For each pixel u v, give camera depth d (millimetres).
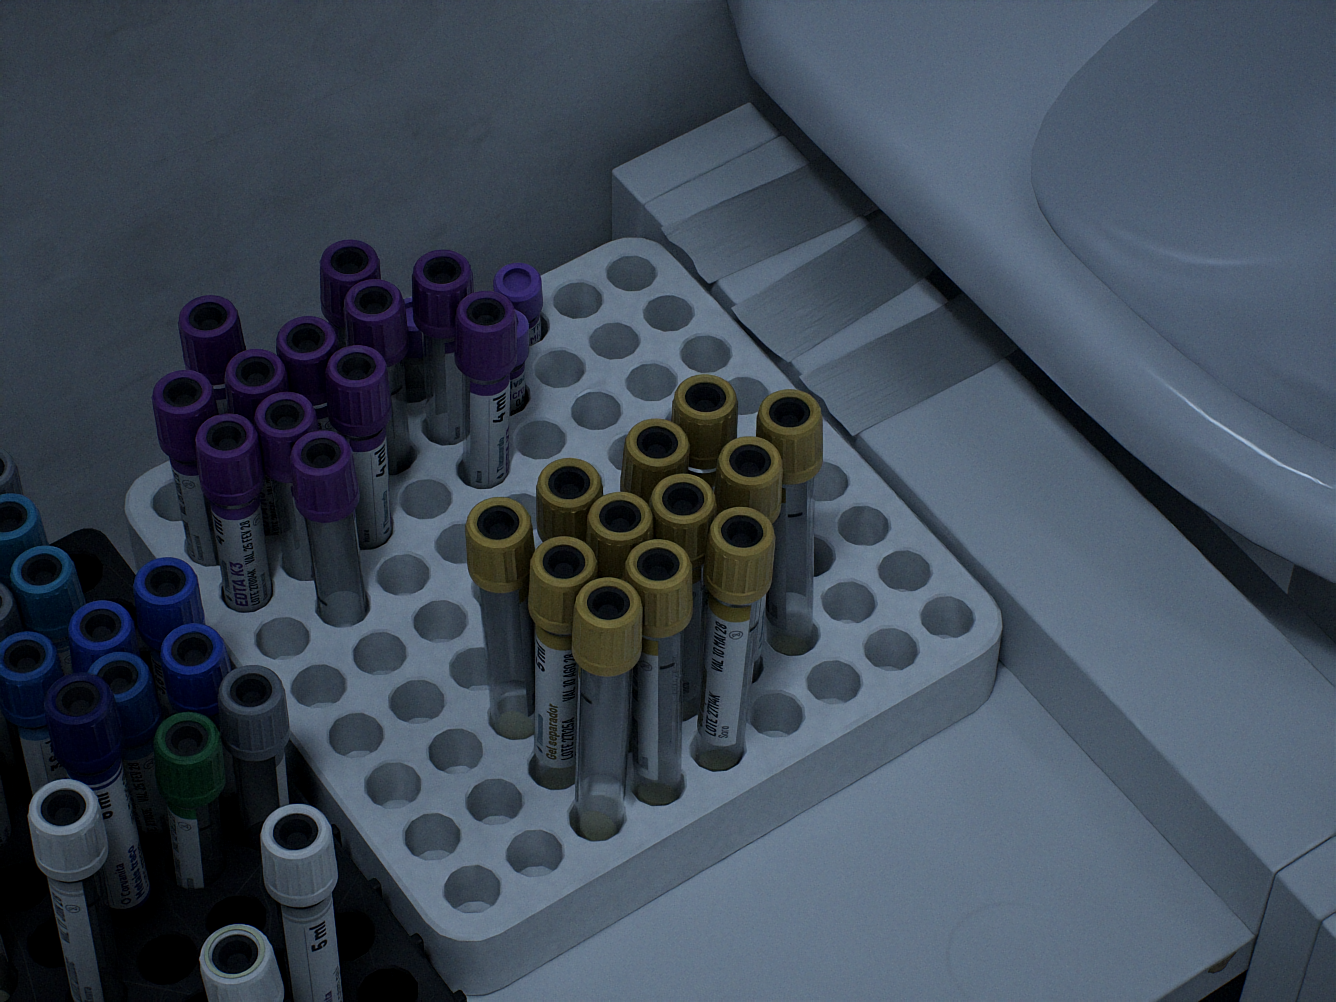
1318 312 979
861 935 815
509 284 883
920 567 859
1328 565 802
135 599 776
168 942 782
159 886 787
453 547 868
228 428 803
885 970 808
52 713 721
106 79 815
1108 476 867
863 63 892
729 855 829
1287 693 824
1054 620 838
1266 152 985
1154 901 821
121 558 850
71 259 852
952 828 835
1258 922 810
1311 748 813
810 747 816
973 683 845
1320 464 805
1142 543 853
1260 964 819
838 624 840
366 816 803
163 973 792
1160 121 940
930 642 837
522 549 752
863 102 883
